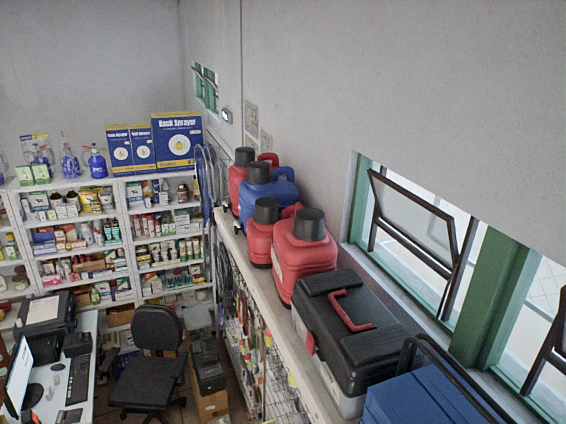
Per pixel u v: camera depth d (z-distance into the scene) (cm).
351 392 77.8
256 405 278.0
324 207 139.9
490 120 70.2
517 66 63.8
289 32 146.9
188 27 352.7
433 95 82.4
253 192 140.8
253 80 196.2
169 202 337.1
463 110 75.5
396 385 70.1
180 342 325.4
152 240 338.3
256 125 201.8
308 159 147.1
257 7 175.8
